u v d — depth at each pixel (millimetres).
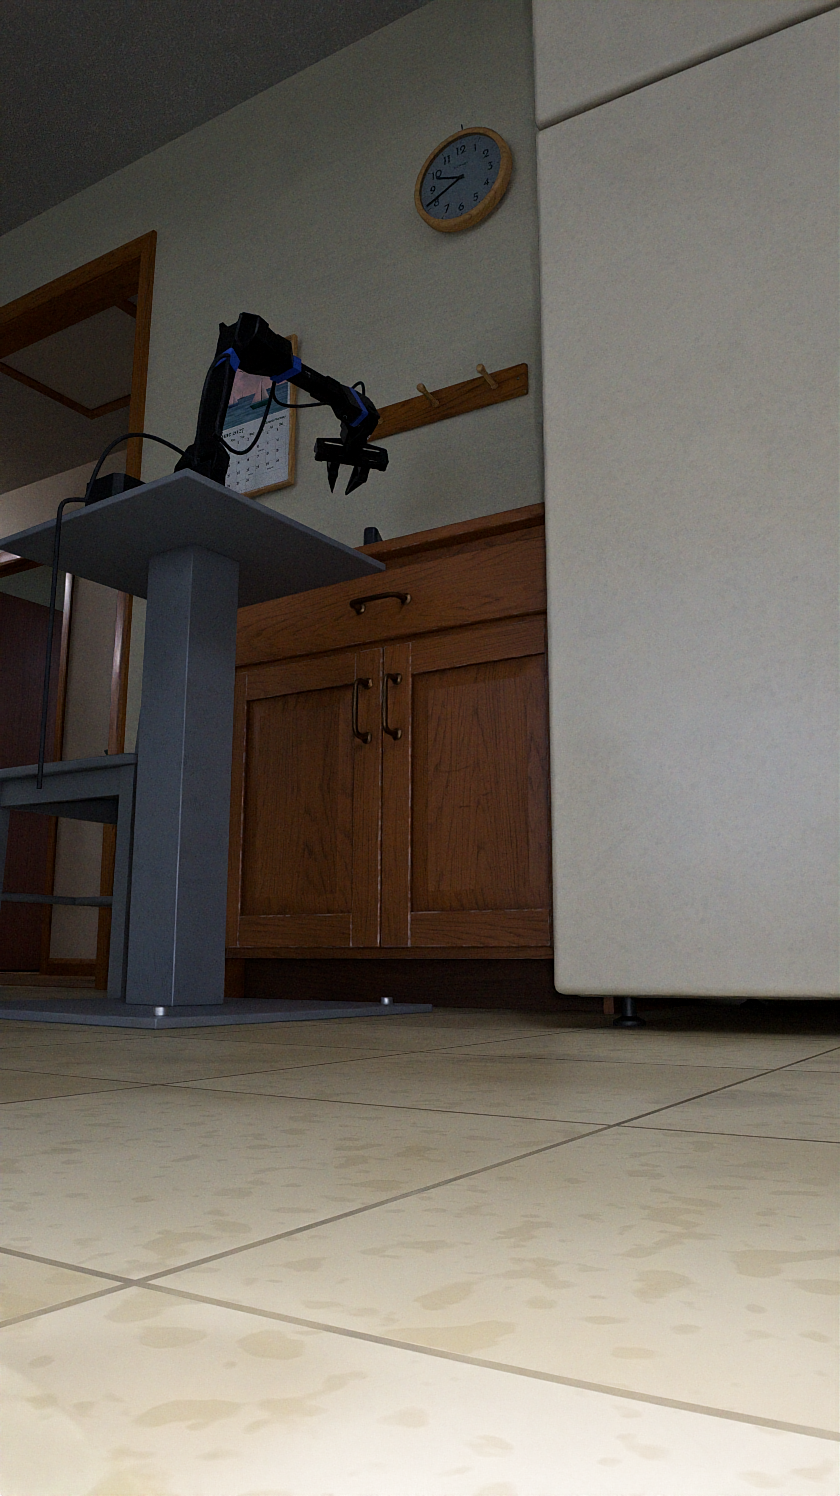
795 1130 493
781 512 1180
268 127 2888
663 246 1314
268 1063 816
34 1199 347
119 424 4810
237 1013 1316
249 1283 259
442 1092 642
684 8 1353
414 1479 160
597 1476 160
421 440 2424
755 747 1154
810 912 1096
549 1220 324
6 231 3500
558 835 1261
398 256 2554
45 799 2110
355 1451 169
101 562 1698
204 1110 559
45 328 3441
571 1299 248
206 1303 244
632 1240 300
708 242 1281
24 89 2906
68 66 2831
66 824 4839
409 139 2599
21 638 5898
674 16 1359
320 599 1951
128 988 1546
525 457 2267
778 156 1250
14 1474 159
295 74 2867
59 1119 521
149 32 2726
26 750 5852
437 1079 712
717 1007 1772
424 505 2389
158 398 2940
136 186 3164
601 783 1243
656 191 1332
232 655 1662
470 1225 318
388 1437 174
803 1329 225
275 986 1983
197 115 3013
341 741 1877
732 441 1224
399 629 1845
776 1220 322
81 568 1724
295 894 1874
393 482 2447
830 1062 816
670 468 1261
